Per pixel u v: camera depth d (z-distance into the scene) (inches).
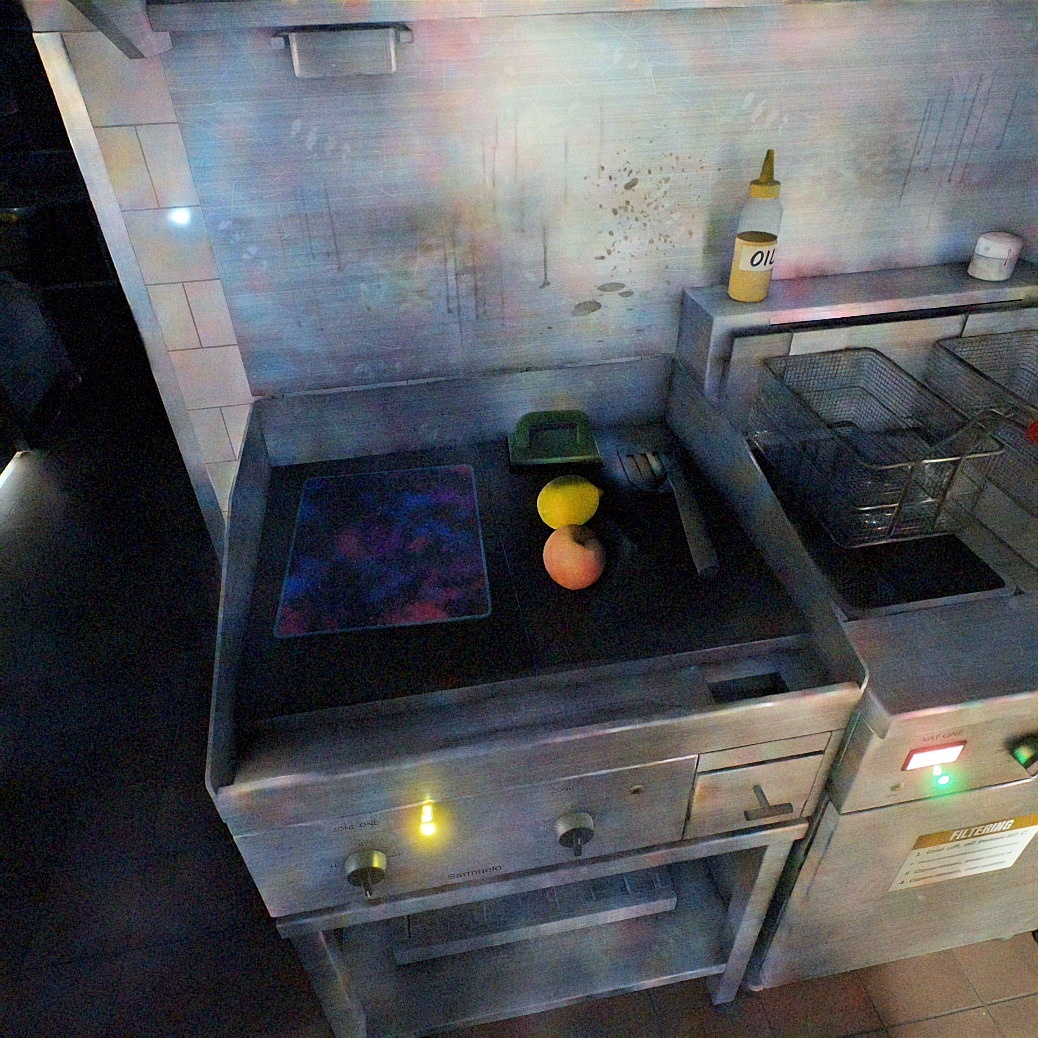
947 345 44.65
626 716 32.82
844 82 40.64
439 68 36.88
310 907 34.16
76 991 55.55
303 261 41.19
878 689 31.75
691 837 36.60
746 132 41.29
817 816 37.75
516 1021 53.12
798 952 45.23
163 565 95.99
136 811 67.51
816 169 43.21
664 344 48.25
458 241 42.03
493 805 31.85
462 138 38.93
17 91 130.72
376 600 37.01
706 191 42.84
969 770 35.28
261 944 57.87
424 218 40.97
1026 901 46.95
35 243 109.04
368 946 50.06
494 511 43.06
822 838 37.68
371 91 36.94
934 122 42.81
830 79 40.42
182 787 69.39
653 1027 52.57
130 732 74.67
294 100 36.59
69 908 60.57
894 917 44.62
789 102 40.75
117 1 27.25
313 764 31.29
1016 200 46.61
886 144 43.07
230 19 31.55
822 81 40.41
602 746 30.70
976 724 32.86
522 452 46.44
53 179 121.05
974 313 43.82
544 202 41.60
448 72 37.05
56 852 64.53
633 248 44.08
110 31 27.11
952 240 47.48
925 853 39.94
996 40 40.74
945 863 41.19
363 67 33.68
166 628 86.58
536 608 36.39
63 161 119.60
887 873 40.64
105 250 126.28
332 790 29.23
